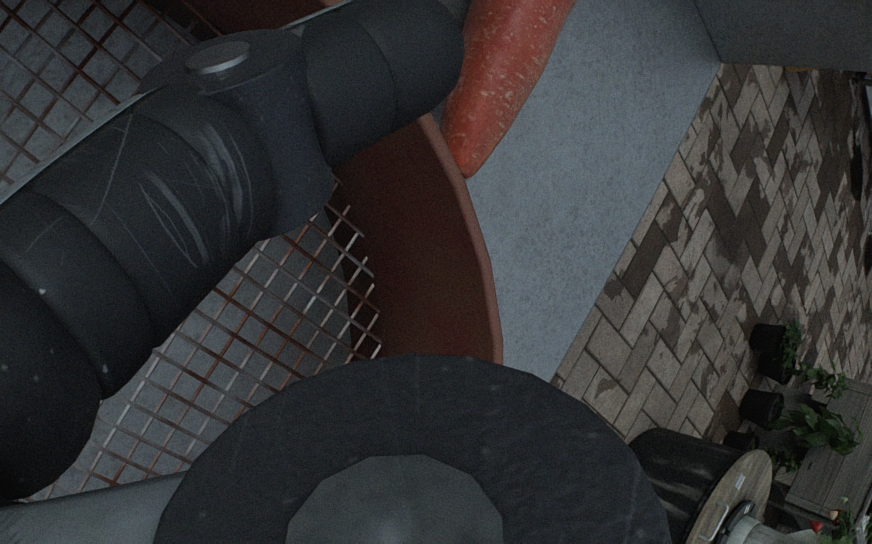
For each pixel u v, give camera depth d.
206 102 0.050
